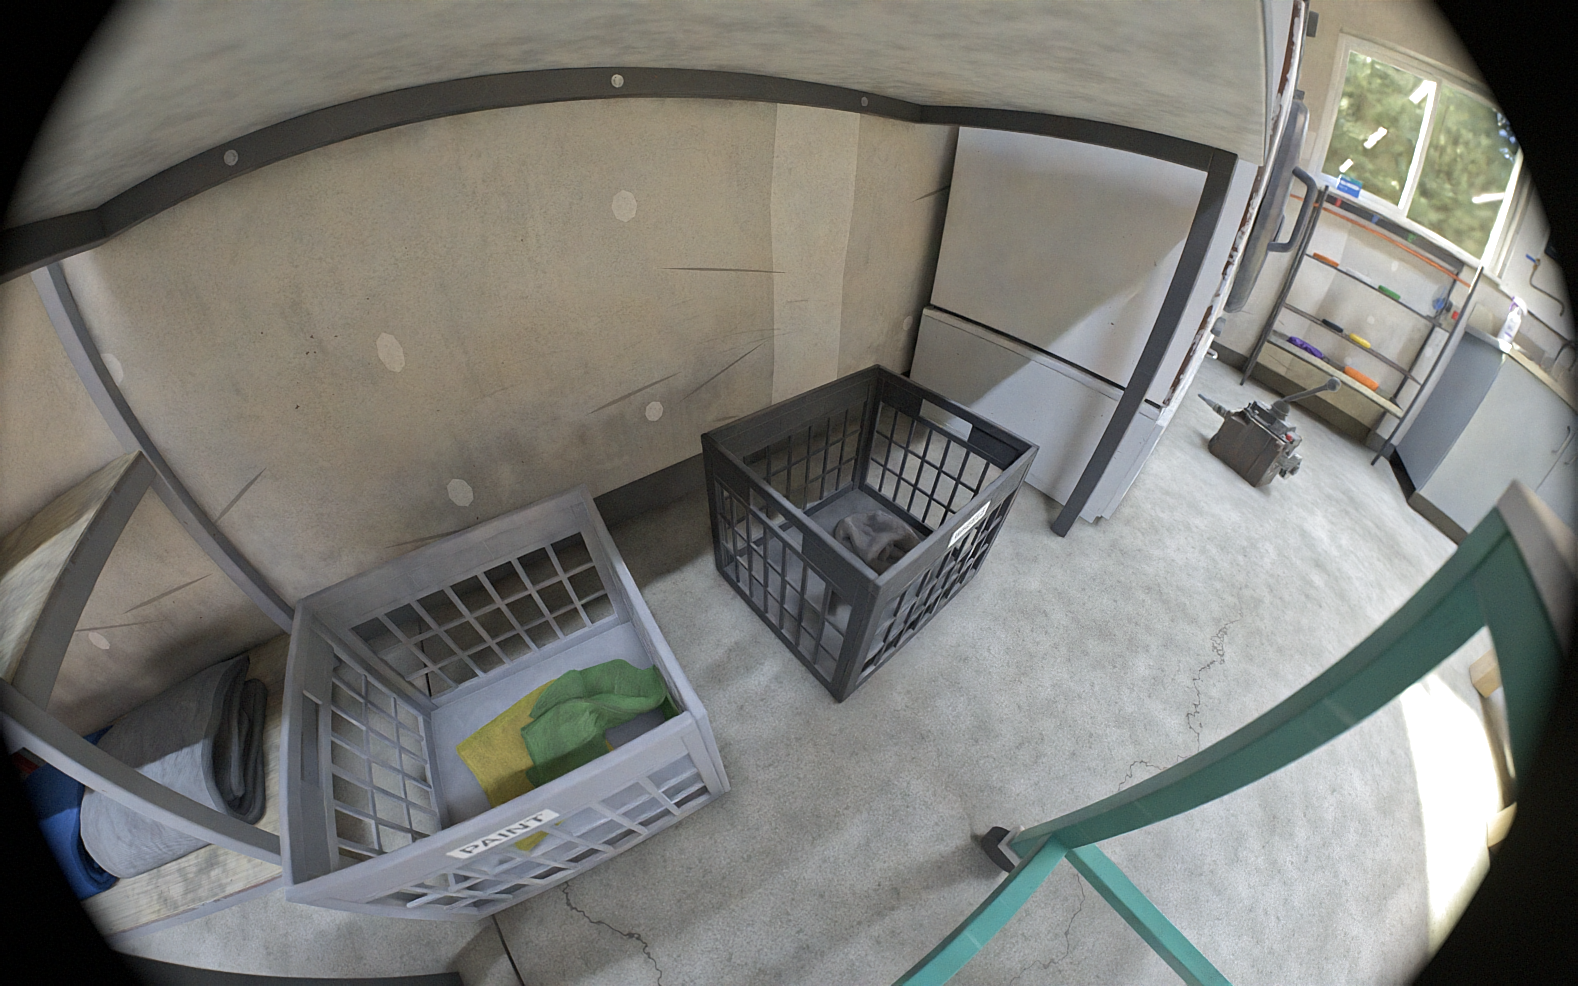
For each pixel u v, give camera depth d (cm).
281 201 32.6
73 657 23.7
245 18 8.2
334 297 43.0
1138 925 26.4
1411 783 32.8
